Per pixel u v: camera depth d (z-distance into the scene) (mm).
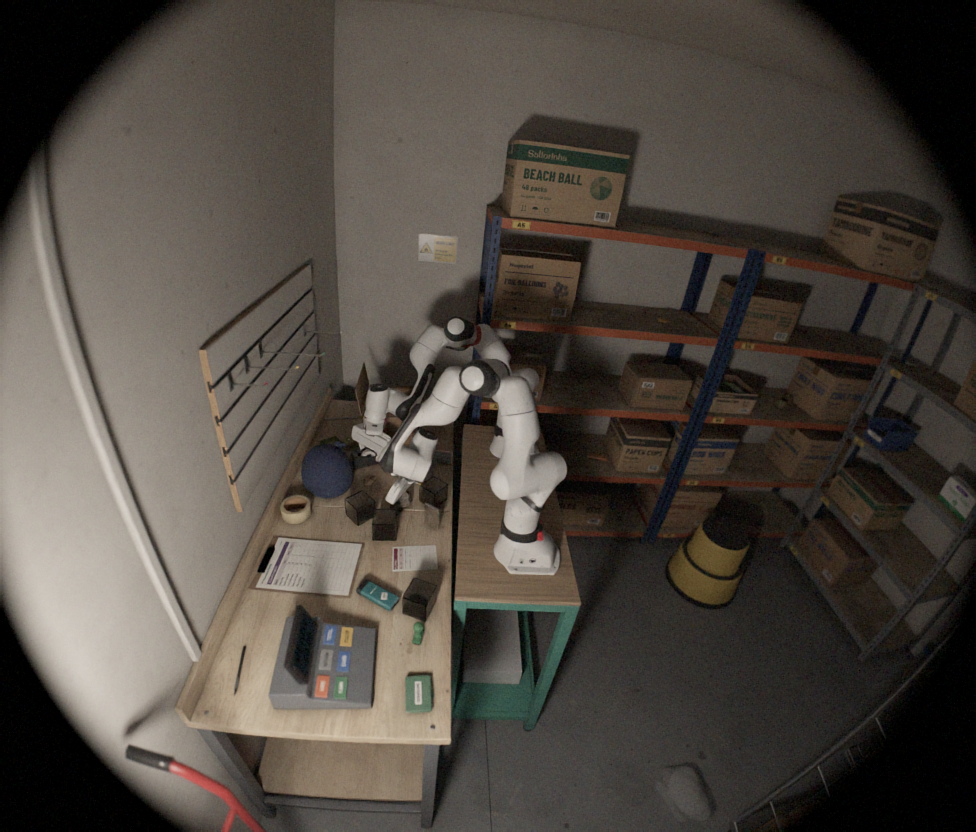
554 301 2073
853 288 2519
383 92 1931
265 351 1366
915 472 2095
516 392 1282
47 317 571
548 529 1626
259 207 1300
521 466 1275
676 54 1892
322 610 1285
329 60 1784
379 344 2560
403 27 1798
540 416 2867
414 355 1850
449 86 1935
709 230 2324
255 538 1399
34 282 535
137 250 769
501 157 2105
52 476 599
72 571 637
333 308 2313
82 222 617
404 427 1408
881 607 2380
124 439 777
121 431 767
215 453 1150
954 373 2139
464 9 1775
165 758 678
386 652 1197
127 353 771
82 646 644
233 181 1115
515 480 1265
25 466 542
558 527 1640
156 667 869
